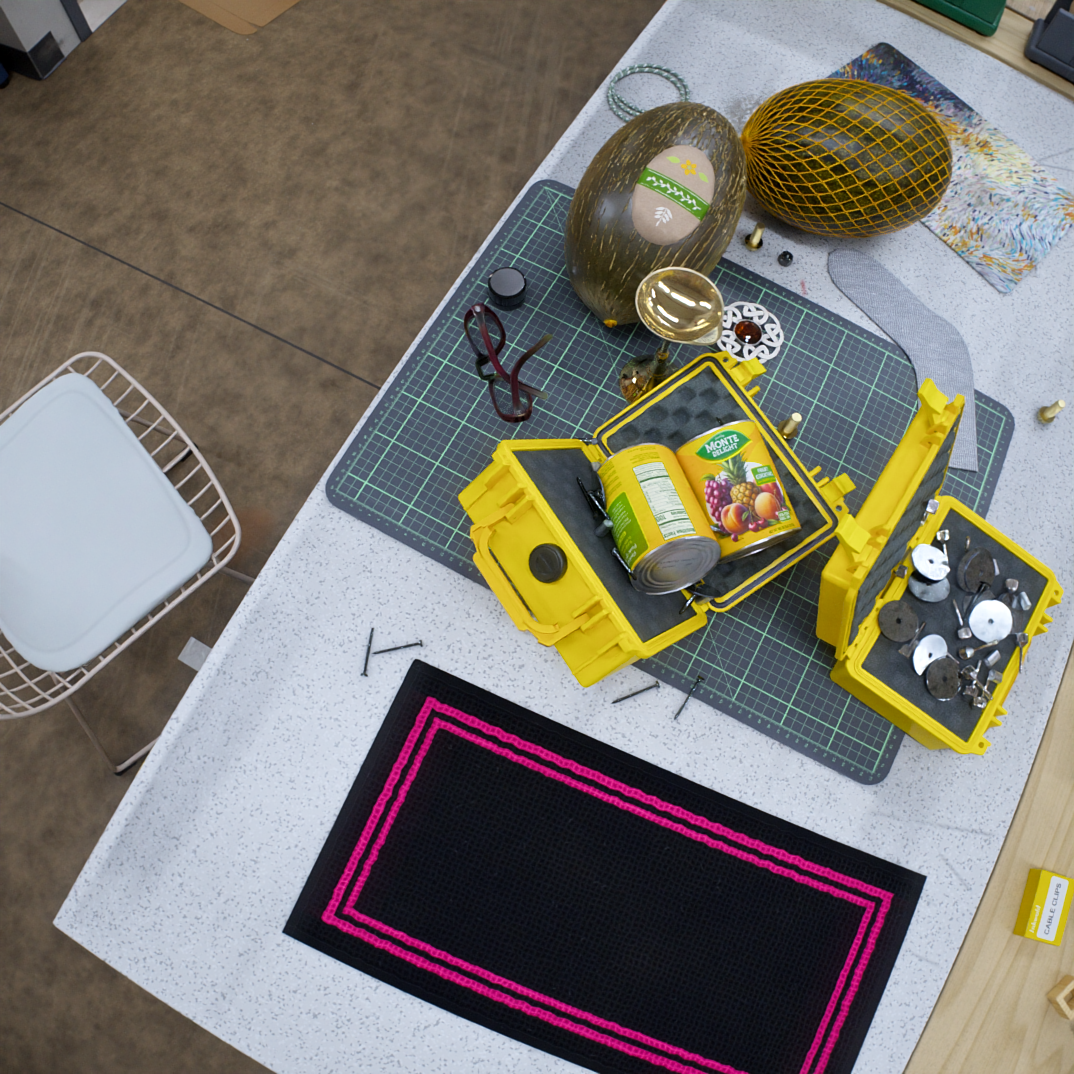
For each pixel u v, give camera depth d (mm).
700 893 707
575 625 637
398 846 709
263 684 747
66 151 1876
